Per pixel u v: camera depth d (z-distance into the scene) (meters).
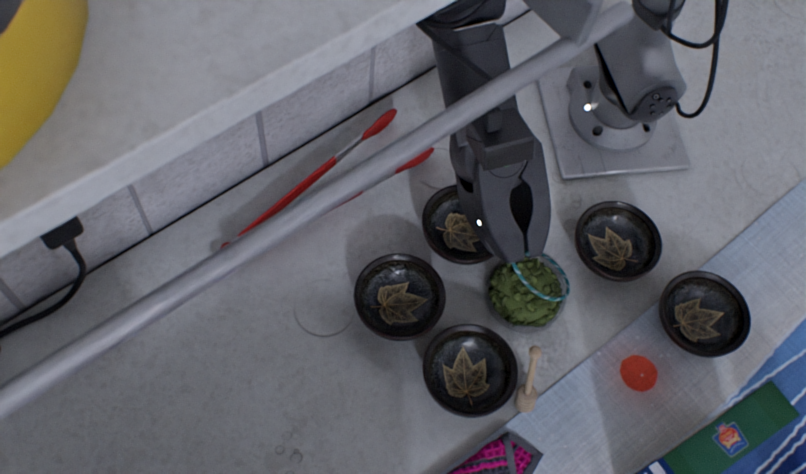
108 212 0.830
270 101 0.362
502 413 0.842
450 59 0.729
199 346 0.853
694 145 1.008
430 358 0.834
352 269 0.904
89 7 0.358
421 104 1.009
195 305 0.873
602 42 0.923
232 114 0.351
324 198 0.380
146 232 0.903
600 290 0.912
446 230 0.919
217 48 0.353
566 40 0.431
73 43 0.338
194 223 0.917
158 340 0.854
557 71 1.034
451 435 0.829
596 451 0.829
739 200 0.977
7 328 0.841
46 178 0.319
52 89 0.329
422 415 0.836
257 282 0.890
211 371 0.842
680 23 1.096
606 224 0.930
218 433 0.815
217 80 0.345
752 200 0.978
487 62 0.724
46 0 0.309
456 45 0.722
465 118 0.408
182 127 0.336
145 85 0.342
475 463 0.802
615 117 0.959
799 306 0.917
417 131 0.400
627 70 0.886
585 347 0.881
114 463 0.795
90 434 0.806
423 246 0.922
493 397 0.828
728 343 0.865
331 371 0.851
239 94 0.344
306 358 0.855
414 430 0.829
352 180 0.385
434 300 0.868
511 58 1.051
